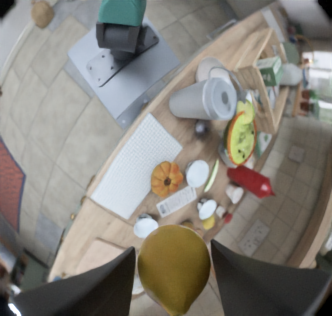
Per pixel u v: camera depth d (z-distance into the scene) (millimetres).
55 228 1097
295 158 377
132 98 280
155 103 322
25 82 558
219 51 335
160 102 326
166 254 60
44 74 663
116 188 345
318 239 74
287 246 240
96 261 376
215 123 407
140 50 241
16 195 745
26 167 793
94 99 970
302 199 276
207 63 303
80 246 353
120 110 278
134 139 326
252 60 231
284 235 277
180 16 950
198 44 1130
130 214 385
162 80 1143
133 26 112
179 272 51
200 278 50
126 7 81
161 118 339
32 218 915
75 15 562
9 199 672
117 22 101
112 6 75
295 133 425
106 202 344
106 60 222
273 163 488
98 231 364
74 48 185
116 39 129
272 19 449
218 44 326
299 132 402
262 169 530
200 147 411
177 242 67
